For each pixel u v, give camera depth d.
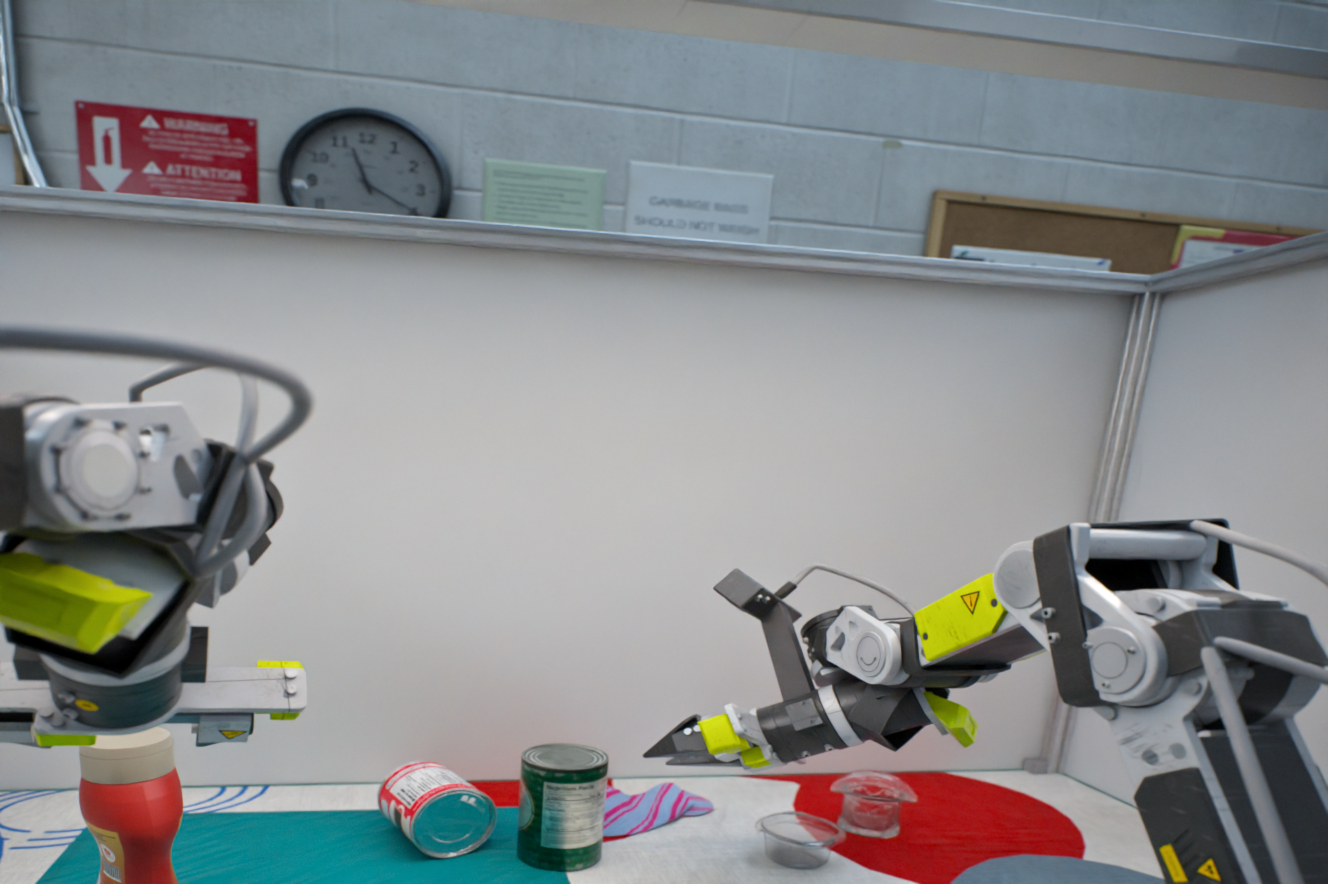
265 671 0.450
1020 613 0.466
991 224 1.836
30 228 0.772
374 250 0.819
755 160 1.727
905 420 0.940
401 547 0.891
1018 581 0.465
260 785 0.929
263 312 0.818
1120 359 0.958
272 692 0.443
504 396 0.870
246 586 0.877
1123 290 0.921
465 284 0.839
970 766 1.061
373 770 0.946
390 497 0.877
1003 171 1.823
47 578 0.300
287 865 0.746
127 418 0.301
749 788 0.973
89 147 1.518
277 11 1.520
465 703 0.943
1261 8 1.837
